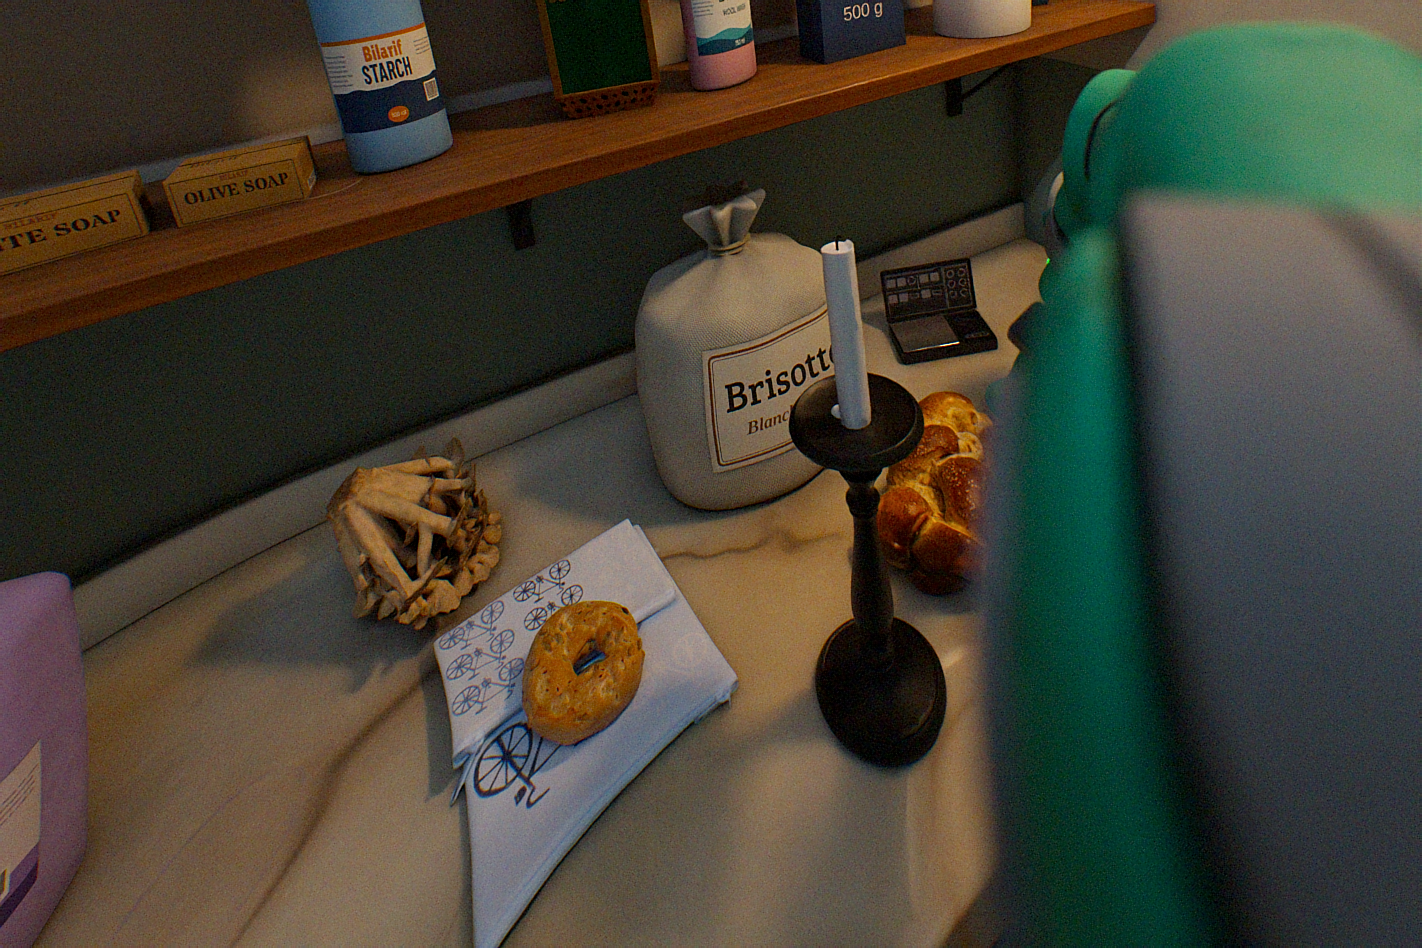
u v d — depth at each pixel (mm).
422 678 682
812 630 671
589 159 667
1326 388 59
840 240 1107
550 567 739
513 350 921
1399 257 70
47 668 597
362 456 853
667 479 806
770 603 698
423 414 889
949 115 1144
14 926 621
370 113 664
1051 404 72
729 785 581
